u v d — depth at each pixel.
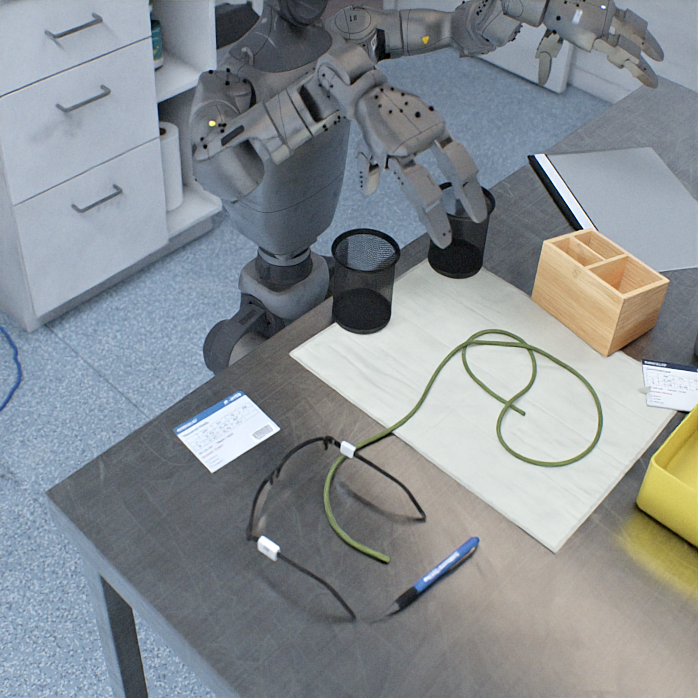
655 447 1.125
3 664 1.857
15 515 2.118
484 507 1.048
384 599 0.958
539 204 1.480
